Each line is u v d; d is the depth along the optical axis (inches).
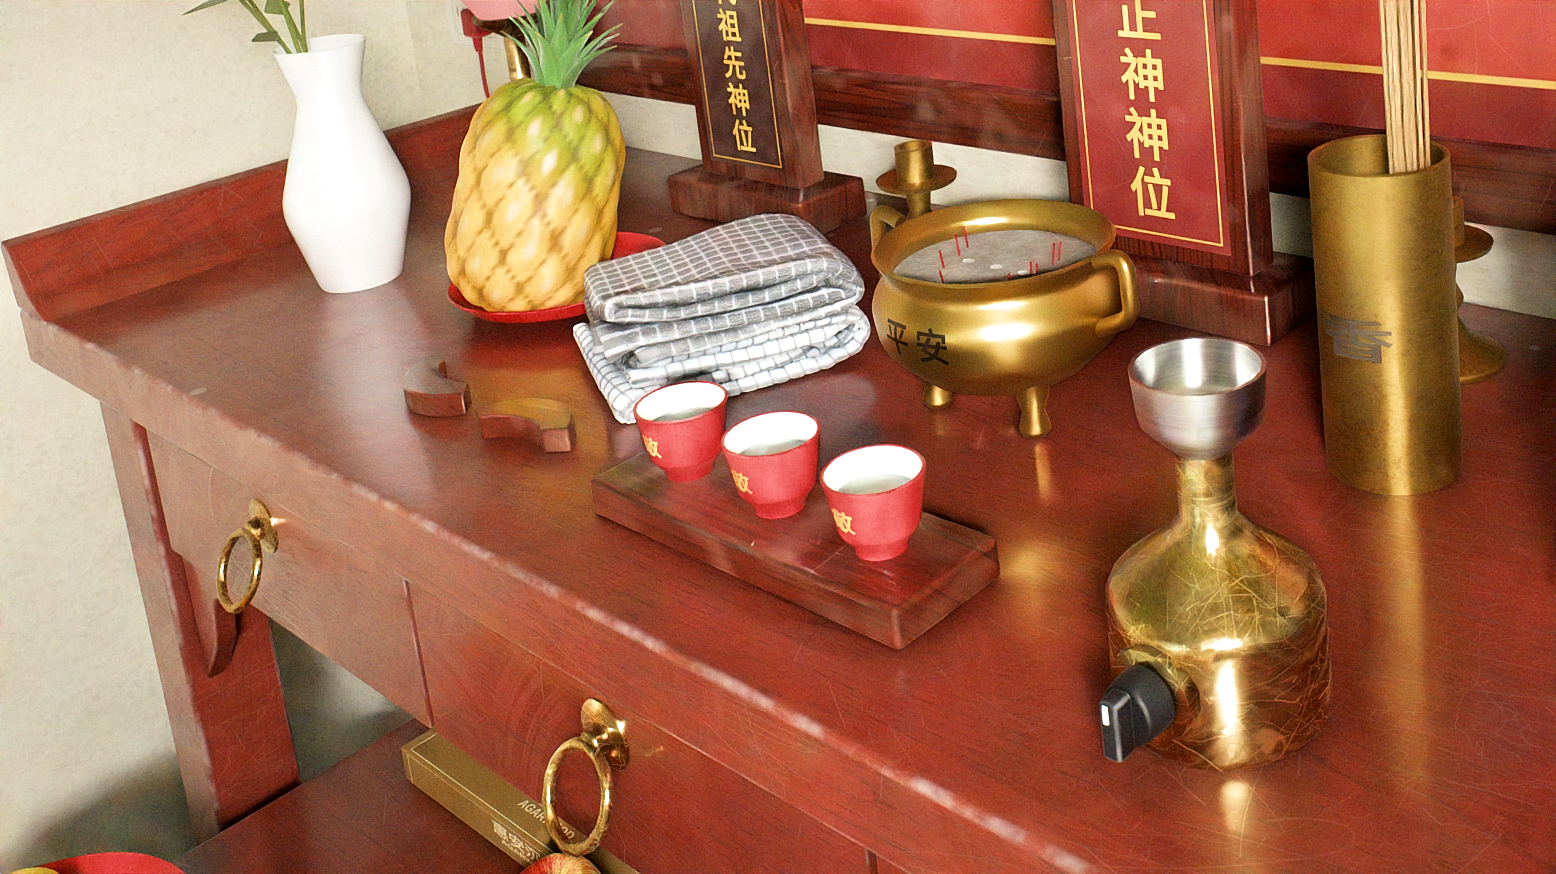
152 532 51.02
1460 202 36.40
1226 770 24.02
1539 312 39.49
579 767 34.75
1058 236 38.26
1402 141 31.18
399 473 36.92
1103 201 42.63
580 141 45.02
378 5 73.94
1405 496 31.38
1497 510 30.53
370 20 73.68
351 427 39.76
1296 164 41.70
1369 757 24.01
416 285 49.98
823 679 27.35
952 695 26.54
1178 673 23.66
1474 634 26.75
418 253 53.20
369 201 49.27
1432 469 31.41
